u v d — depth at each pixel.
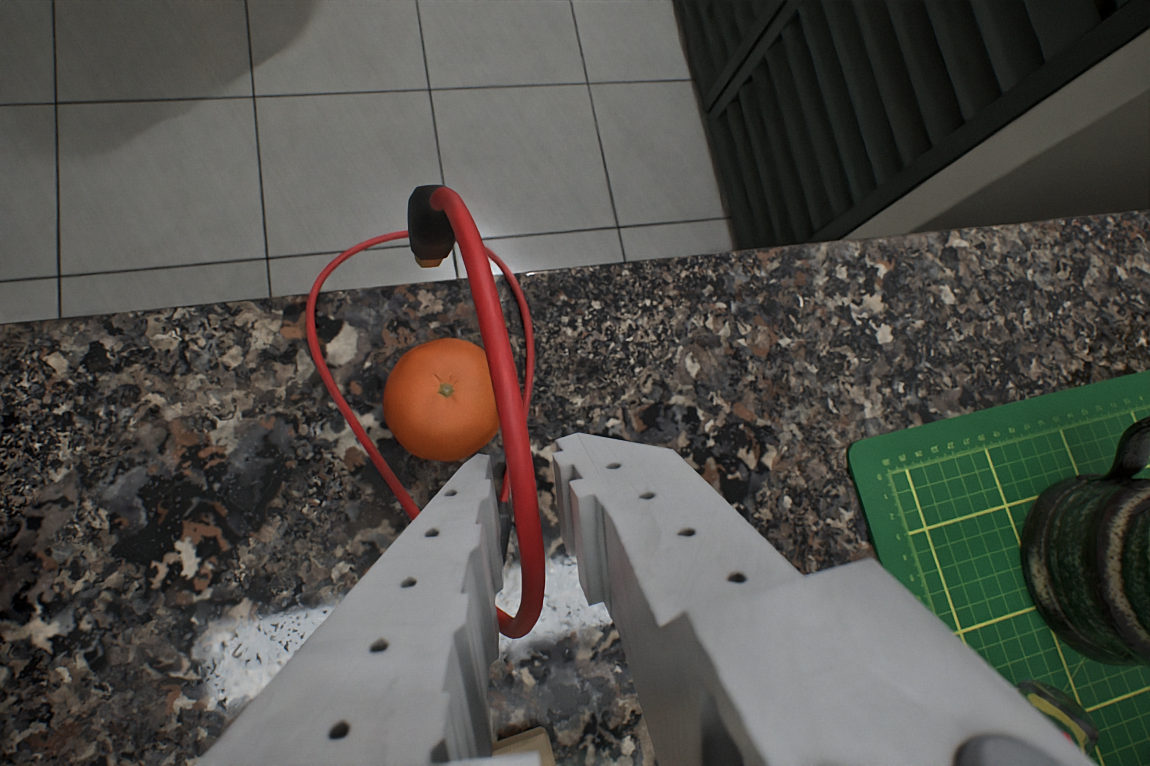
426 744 0.056
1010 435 0.367
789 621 0.052
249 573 0.285
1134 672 0.346
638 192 1.409
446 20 1.427
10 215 1.170
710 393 0.344
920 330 0.377
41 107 1.226
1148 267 0.419
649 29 1.519
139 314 0.303
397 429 0.286
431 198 0.138
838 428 0.353
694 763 0.059
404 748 0.056
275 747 0.058
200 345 0.305
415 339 0.323
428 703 0.061
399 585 0.078
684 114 1.478
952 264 0.392
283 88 1.322
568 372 0.333
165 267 1.197
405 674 0.064
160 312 0.305
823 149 1.088
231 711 0.272
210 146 1.265
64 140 1.218
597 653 0.303
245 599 0.283
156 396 0.296
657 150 1.443
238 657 0.277
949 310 0.384
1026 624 0.341
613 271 0.351
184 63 1.297
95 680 0.266
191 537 0.285
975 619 0.337
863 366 0.364
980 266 0.395
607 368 0.337
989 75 0.792
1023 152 0.748
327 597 0.288
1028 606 0.344
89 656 0.268
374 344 0.319
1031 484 0.362
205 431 0.296
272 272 1.228
